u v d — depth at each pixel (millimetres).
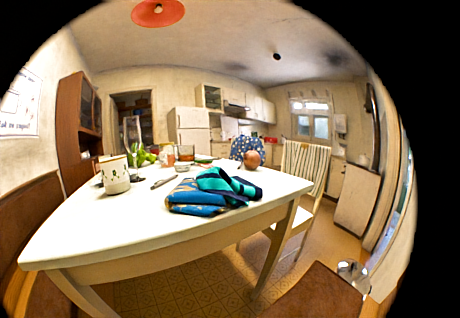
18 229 241
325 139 1906
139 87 1750
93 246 141
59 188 772
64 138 749
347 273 288
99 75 1284
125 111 3013
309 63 900
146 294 749
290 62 1147
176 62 1697
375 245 496
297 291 297
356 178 784
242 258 1024
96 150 1729
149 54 1268
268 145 2752
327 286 262
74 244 139
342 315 134
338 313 150
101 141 1716
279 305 273
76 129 784
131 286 795
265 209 247
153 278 881
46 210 554
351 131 1187
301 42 496
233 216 213
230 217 211
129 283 817
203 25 678
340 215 1068
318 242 998
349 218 936
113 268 210
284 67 1397
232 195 220
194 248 272
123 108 2719
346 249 770
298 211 739
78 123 772
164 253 246
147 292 764
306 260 854
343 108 1126
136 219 204
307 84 1614
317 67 879
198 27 723
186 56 1509
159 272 936
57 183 742
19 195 281
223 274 901
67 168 866
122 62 1270
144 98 2835
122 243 155
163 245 178
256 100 2465
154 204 253
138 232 173
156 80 1818
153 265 245
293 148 782
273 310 265
